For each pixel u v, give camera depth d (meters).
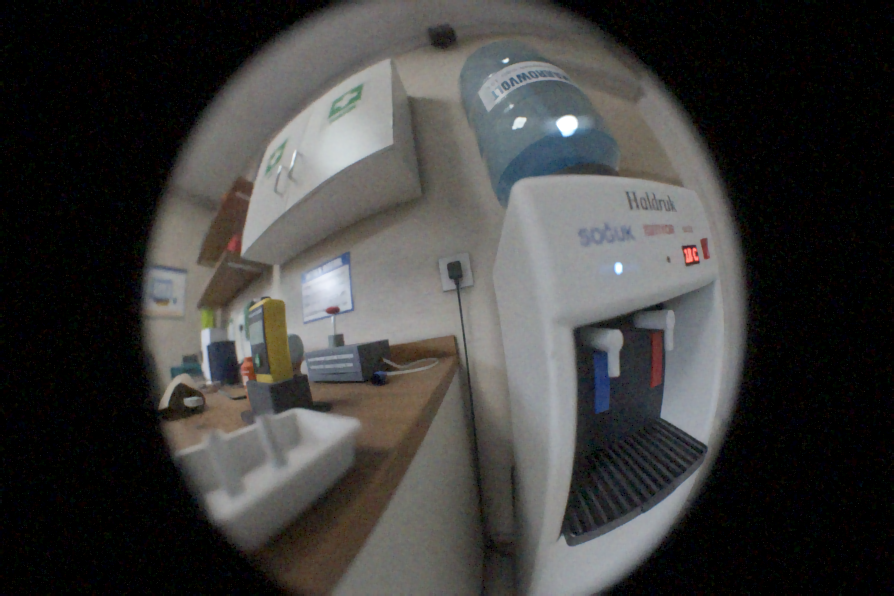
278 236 0.465
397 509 0.096
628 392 0.188
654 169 1.446
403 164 0.377
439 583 0.093
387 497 0.089
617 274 0.103
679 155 0.309
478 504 0.442
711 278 0.068
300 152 0.390
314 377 0.354
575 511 0.115
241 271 0.581
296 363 0.598
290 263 0.638
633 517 0.068
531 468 0.186
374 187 0.431
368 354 0.359
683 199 0.076
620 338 0.141
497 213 0.472
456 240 0.494
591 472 0.157
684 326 0.129
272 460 0.058
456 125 0.502
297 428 0.117
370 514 0.070
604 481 0.146
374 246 0.545
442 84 0.521
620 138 1.198
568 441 0.110
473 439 0.471
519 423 0.283
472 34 0.490
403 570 0.066
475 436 0.454
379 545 0.064
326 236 0.587
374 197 0.472
